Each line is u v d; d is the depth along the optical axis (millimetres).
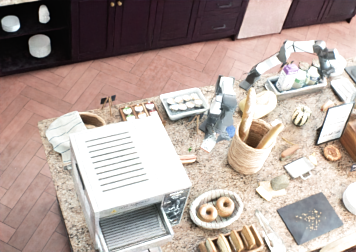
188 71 4479
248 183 2617
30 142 3665
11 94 3956
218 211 2427
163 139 2089
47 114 3876
